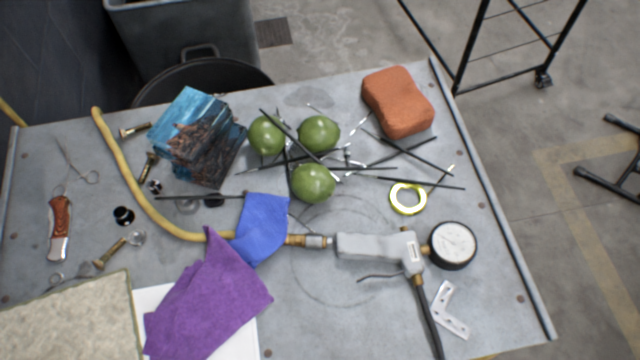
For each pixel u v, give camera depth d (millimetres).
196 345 606
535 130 2052
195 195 740
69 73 1233
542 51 2282
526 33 2345
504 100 2137
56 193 746
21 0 1046
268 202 696
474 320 636
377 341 625
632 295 1687
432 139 779
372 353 618
